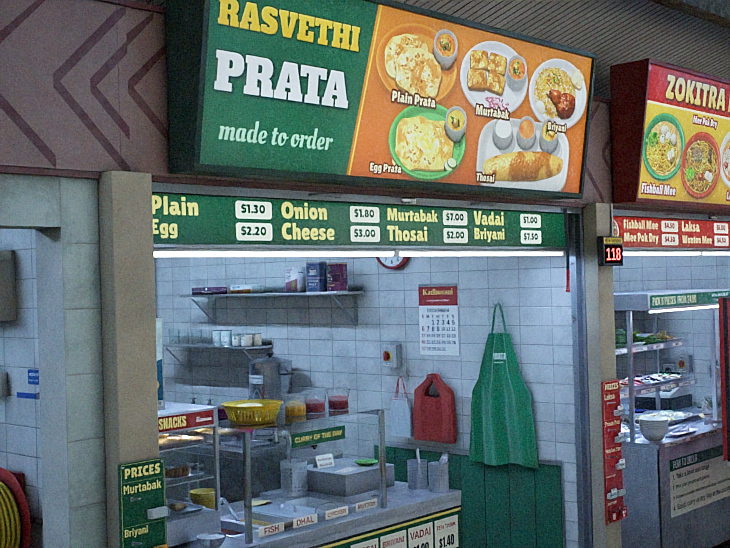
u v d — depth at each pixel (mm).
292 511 4475
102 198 3297
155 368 3362
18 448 3663
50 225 3193
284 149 3680
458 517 4822
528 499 5647
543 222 5280
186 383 7621
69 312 3233
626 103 5510
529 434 5616
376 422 6383
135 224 3320
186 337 7613
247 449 3953
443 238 4696
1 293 3622
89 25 3286
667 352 8177
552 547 5551
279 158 3668
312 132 3767
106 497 3312
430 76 4198
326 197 4070
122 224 3285
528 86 4689
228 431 4015
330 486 4825
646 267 8286
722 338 6148
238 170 3523
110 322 3278
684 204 5876
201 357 7501
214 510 4063
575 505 5460
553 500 5542
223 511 4537
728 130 6206
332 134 3841
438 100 4251
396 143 4099
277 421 6605
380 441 4505
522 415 5624
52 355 3264
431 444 6098
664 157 5678
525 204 5051
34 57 3146
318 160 3806
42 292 3298
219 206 3771
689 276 8046
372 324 6393
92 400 3284
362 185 4112
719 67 7017
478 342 5861
